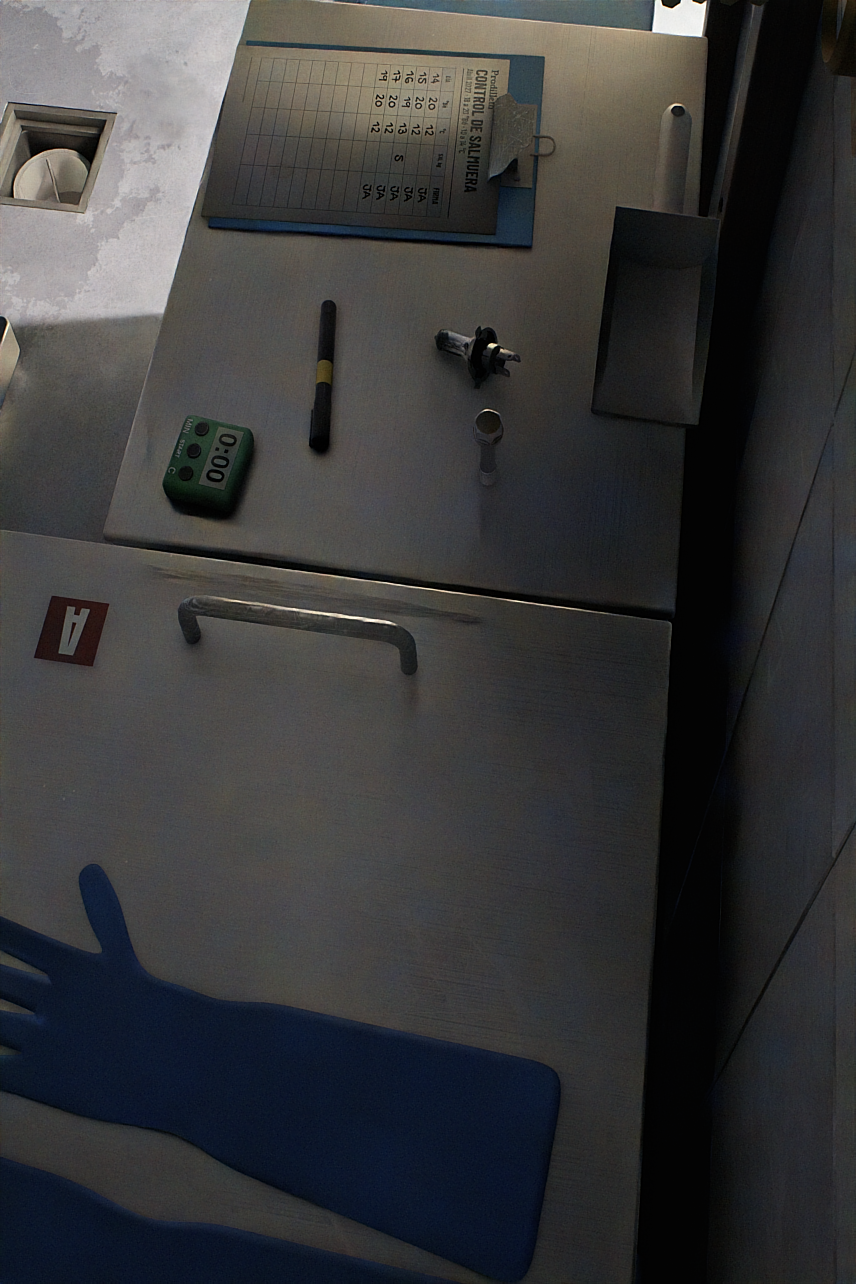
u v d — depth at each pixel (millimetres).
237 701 1017
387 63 1362
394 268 1247
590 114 1328
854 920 621
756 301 1236
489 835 964
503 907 940
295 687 1020
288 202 1282
